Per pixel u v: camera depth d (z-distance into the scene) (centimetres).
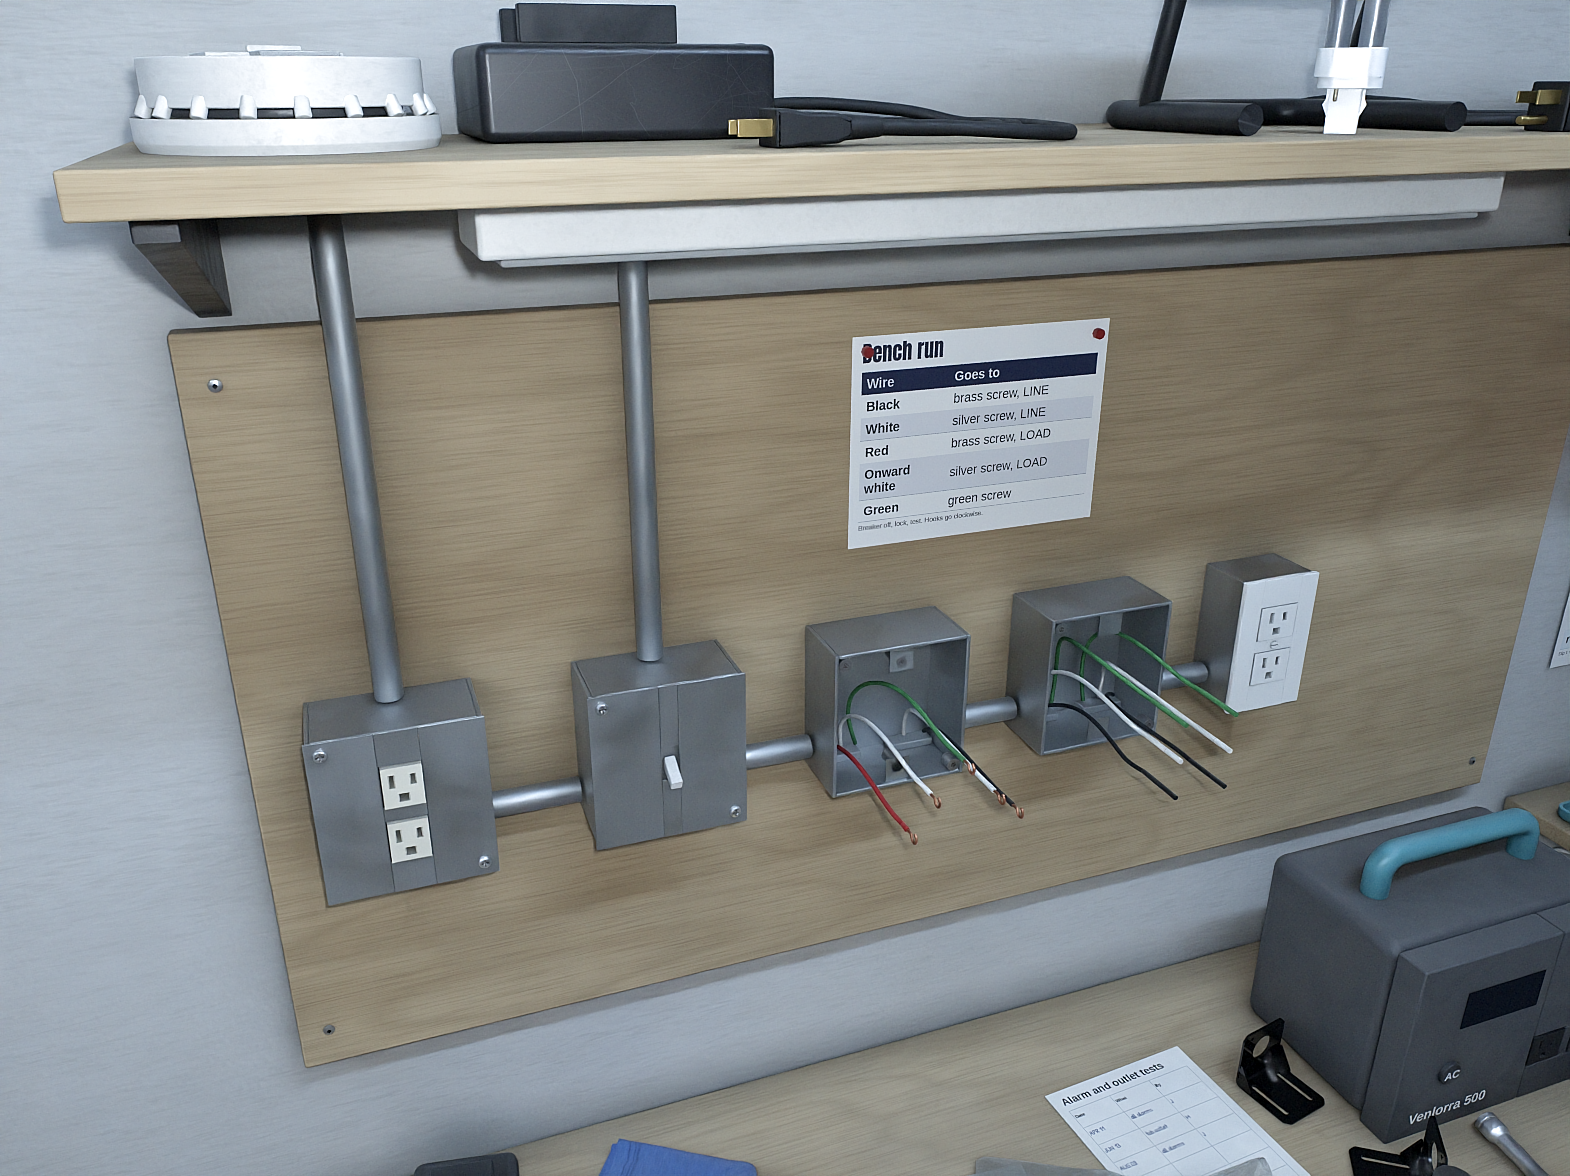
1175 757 81.8
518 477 76.7
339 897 76.4
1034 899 108.5
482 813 77.7
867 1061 106.1
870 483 85.5
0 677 72.3
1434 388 100.6
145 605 73.7
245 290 69.5
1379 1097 97.4
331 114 52.2
